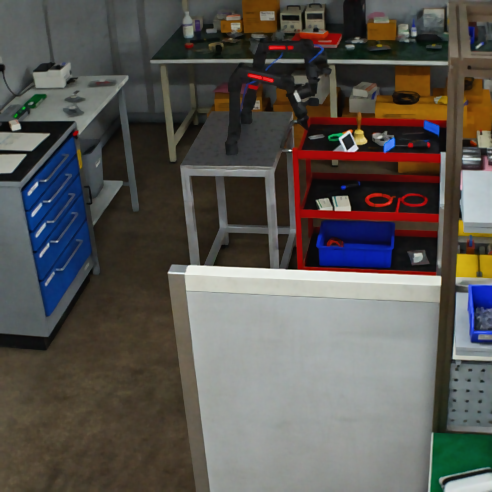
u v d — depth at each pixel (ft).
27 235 14.141
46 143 14.882
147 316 16.027
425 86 20.449
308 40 15.264
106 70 22.741
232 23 21.176
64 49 20.065
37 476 12.632
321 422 9.402
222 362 9.263
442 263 8.022
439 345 8.447
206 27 21.973
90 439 13.279
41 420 13.715
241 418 9.582
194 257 15.520
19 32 17.785
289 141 16.603
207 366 9.326
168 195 20.106
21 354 15.254
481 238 10.404
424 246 16.359
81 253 16.224
